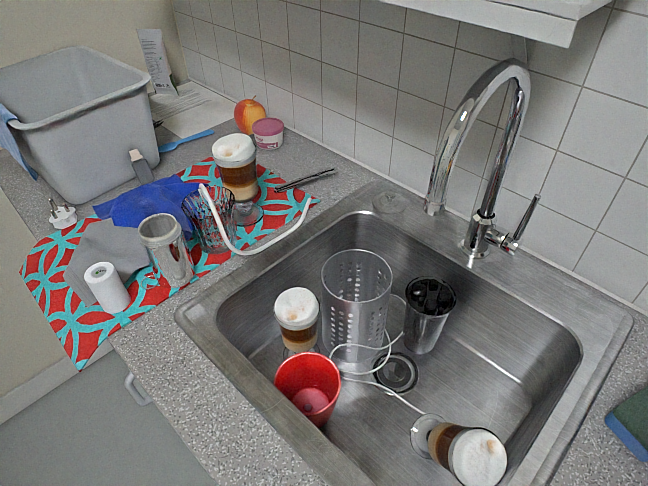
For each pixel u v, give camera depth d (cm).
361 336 72.6
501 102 64.5
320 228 79.6
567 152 61.1
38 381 146.1
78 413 146.2
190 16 113.3
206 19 108.7
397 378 75.6
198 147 101.4
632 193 57.3
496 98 64.7
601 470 48.3
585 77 54.2
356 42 78.4
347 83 85.4
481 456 51.0
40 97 97.5
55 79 98.4
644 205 56.9
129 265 70.7
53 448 137.1
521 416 70.4
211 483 130.0
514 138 58.5
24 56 98.9
